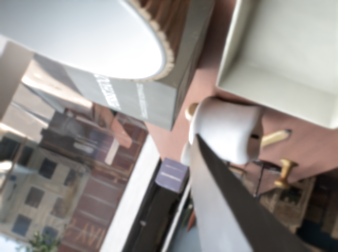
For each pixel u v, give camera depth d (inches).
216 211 4.94
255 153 19.67
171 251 354.03
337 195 265.21
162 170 51.25
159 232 123.16
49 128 342.95
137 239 66.06
